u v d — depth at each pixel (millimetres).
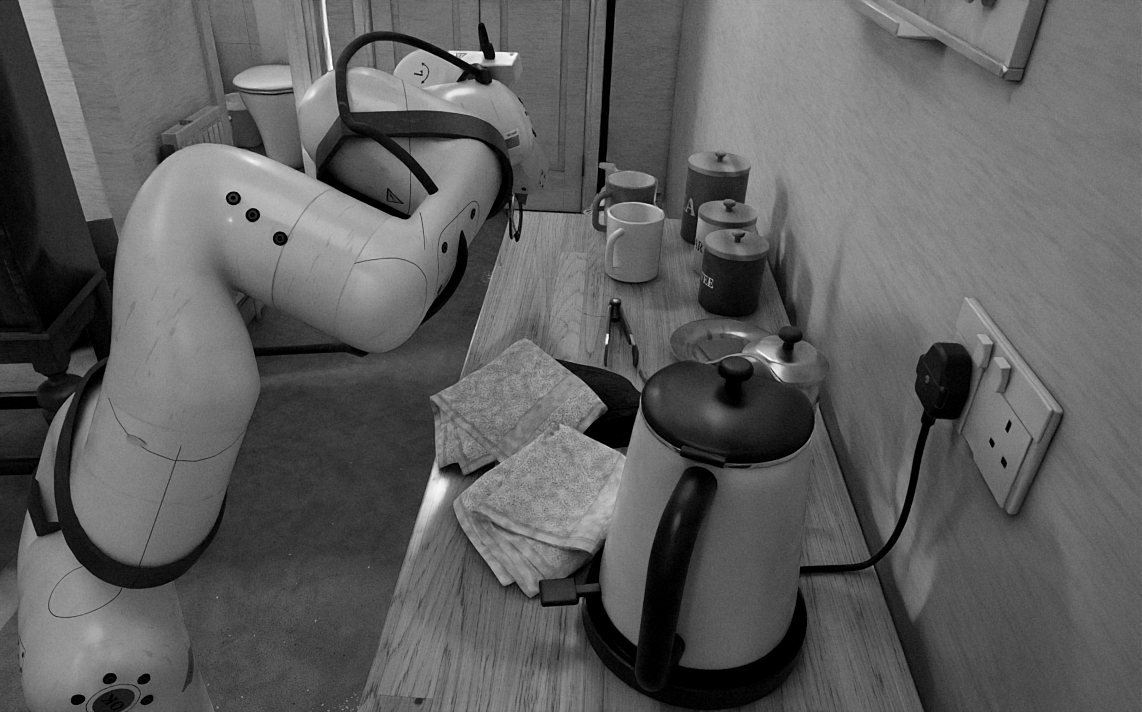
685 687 588
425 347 2717
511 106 735
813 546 744
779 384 570
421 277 481
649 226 1133
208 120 2326
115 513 465
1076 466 468
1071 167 490
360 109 530
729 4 1996
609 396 822
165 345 436
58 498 486
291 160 4096
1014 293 549
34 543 561
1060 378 489
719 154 1252
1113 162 450
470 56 941
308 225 467
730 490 518
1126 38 445
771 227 1353
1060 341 491
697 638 576
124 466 456
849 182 935
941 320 664
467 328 2831
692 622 570
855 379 874
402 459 2222
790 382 722
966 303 600
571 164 3614
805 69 1178
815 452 862
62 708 490
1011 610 529
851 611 681
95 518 468
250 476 2142
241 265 473
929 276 693
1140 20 434
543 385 821
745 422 528
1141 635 405
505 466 771
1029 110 543
